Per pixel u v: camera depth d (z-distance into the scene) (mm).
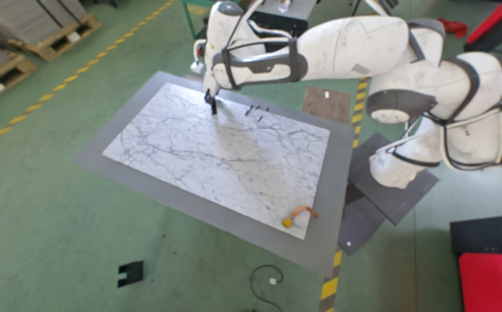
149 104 756
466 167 468
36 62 1911
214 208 551
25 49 1897
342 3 2454
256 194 567
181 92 788
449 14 2282
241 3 2252
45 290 964
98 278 987
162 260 1024
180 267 1007
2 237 1092
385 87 352
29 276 995
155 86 813
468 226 947
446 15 2271
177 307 923
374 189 762
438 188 1205
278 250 494
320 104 805
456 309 906
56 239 1083
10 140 1433
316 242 503
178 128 694
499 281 745
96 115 1548
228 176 597
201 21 2272
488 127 399
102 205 1178
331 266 475
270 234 514
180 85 814
